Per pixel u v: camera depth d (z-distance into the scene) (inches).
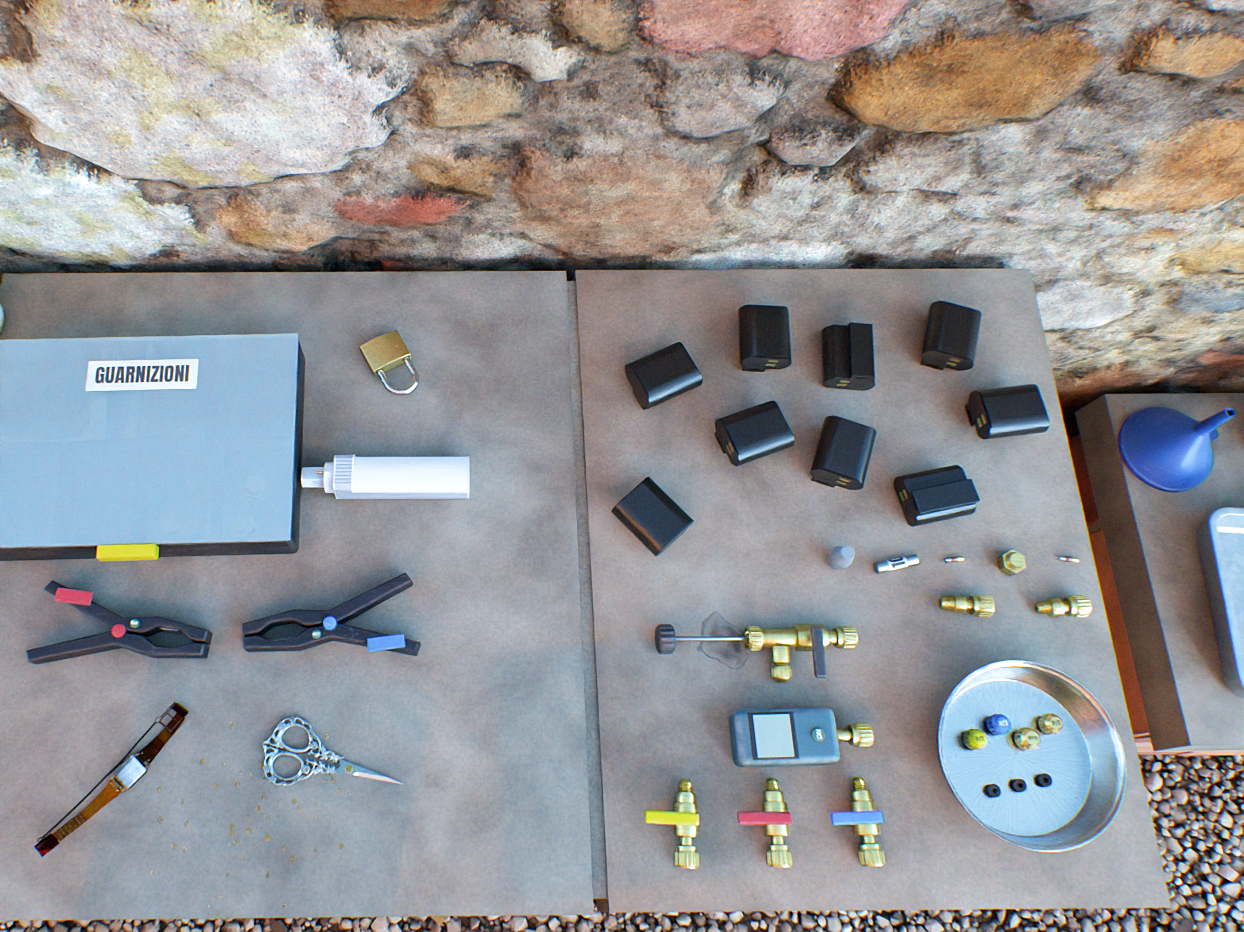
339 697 35.12
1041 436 38.64
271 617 35.21
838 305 40.55
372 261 42.22
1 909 32.74
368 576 36.61
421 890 33.01
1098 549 54.94
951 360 38.78
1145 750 61.02
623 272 41.09
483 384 39.26
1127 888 33.15
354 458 36.85
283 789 34.07
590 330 40.10
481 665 35.53
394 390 38.68
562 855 33.40
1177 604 49.22
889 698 35.21
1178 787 64.82
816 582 36.62
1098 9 29.79
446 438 38.48
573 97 33.11
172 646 35.70
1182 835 63.55
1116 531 52.23
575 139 35.01
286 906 32.82
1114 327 48.39
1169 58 30.69
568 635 35.91
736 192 38.28
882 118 33.31
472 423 38.70
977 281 40.96
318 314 40.28
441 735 34.70
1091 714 33.89
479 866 33.27
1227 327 48.28
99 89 31.49
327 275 40.90
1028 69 31.76
